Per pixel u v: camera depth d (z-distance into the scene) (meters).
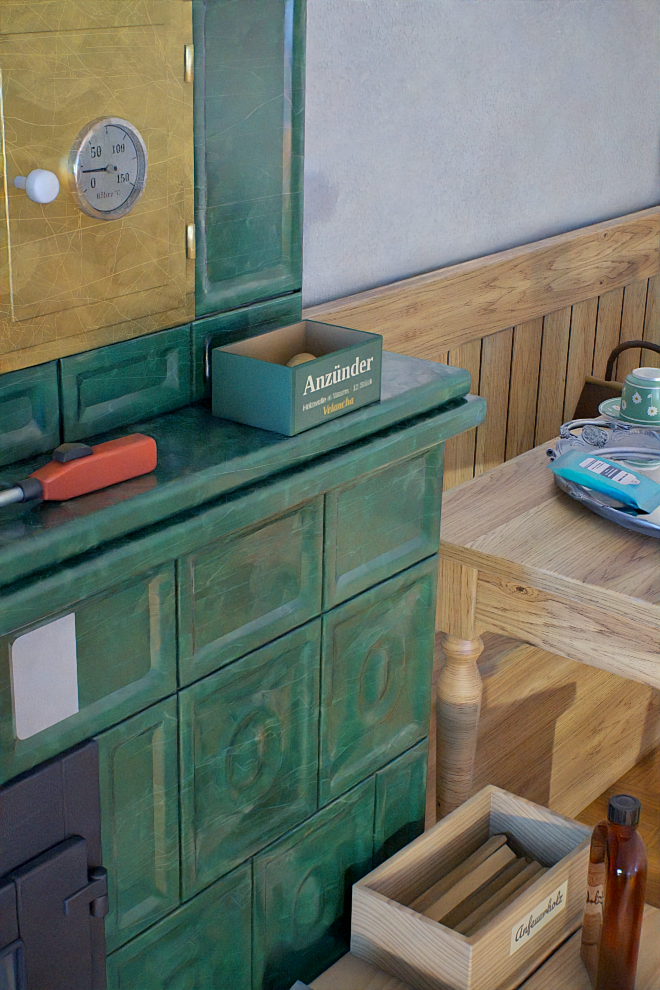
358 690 1.540
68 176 1.193
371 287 2.566
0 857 1.169
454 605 1.980
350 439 1.388
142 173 1.248
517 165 2.843
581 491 1.973
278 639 1.407
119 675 1.248
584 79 2.963
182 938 1.409
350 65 2.377
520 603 1.921
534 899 1.582
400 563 1.543
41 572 1.119
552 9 2.809
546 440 3.075
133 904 1.338
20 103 1.140
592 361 3.153
